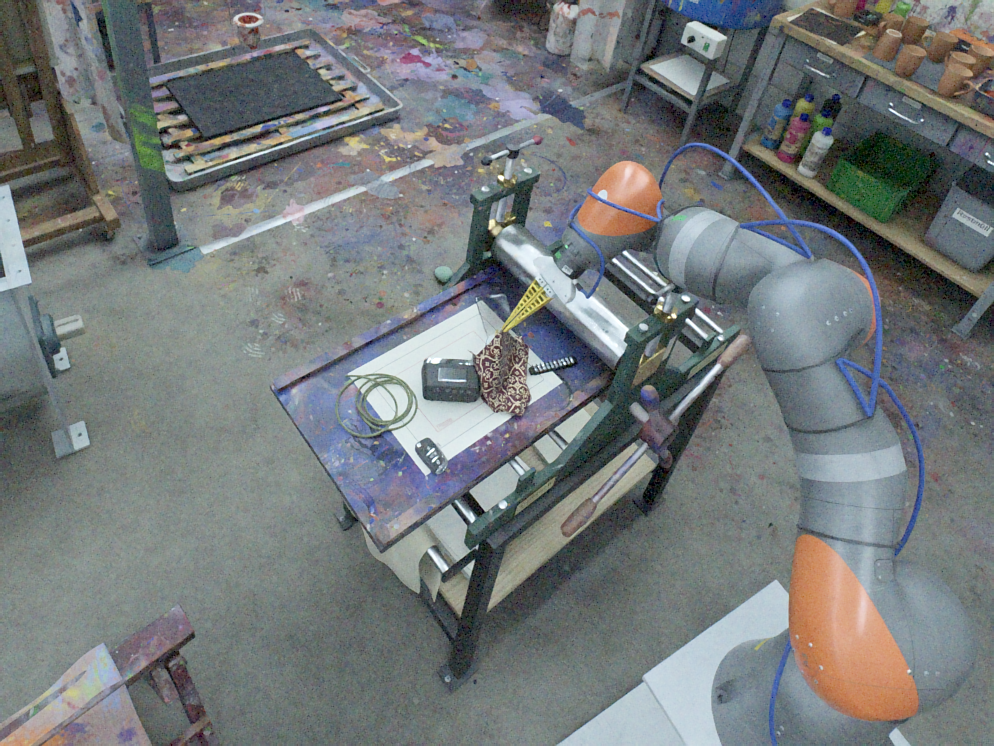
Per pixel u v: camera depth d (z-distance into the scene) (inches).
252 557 80.38
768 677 43.73
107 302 104.32
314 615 76.71
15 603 74.29
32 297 84.33
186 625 46.84
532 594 80.89
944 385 111.02
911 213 129.74
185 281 108.95
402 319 64.35
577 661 76.33
